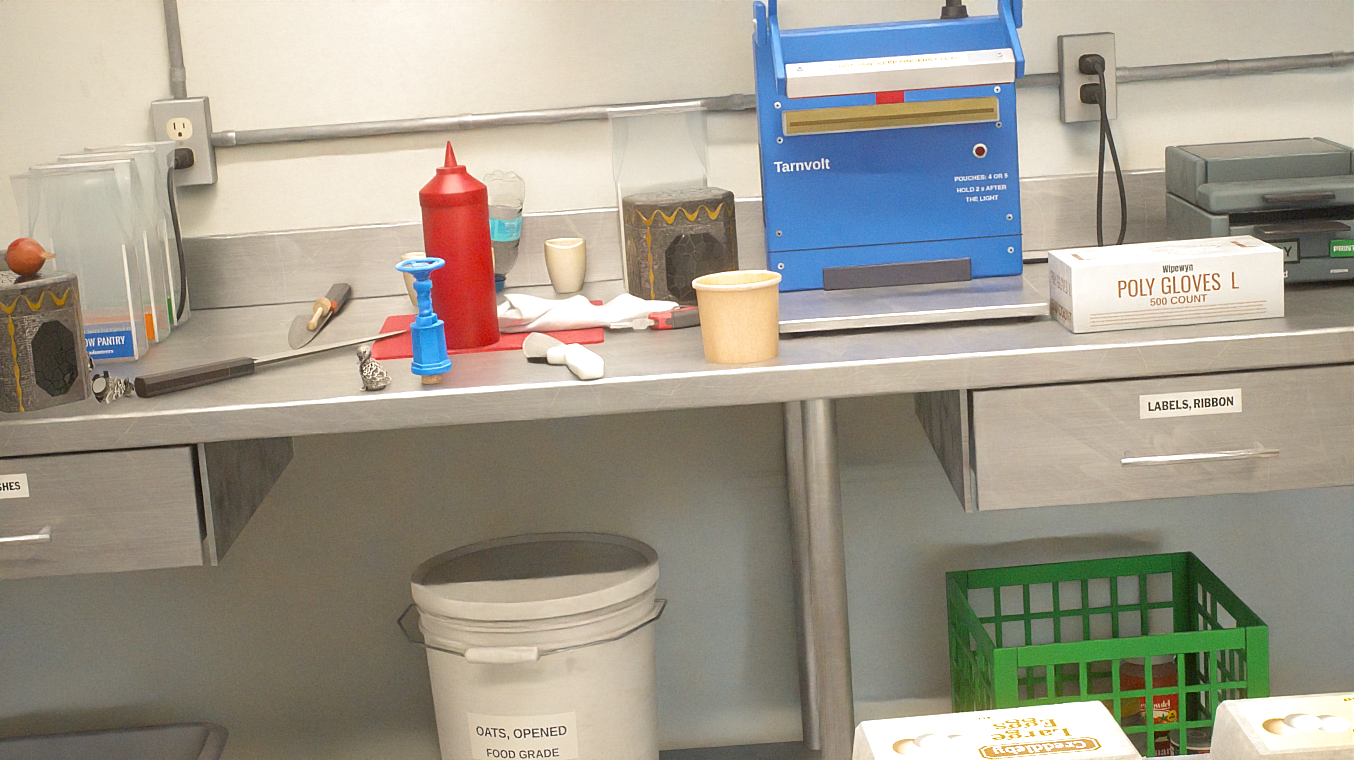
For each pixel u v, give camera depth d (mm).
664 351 2562
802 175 2737
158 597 3204
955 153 2733
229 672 3227
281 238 3080
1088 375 2433
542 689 2707
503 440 3162
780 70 2538
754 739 3250
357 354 2451
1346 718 1227
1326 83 3070
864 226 2750
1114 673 2683
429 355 2459
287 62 3057
